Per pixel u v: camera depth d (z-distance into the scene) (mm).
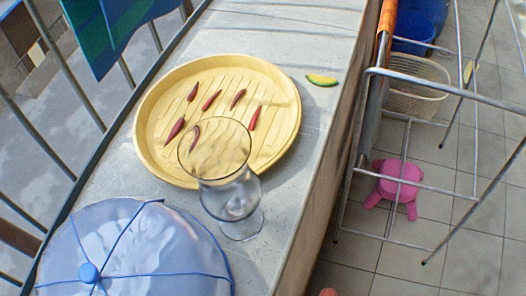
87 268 386
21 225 5175
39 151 6043
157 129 655
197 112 667
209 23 829
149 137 644
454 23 2259
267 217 546
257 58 697
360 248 1482
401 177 1464
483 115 1794
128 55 7235
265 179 583
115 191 596
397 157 1708
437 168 1649
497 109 1808
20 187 5621
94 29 177
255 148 610
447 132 1600
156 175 572
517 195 1504
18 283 471
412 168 1522
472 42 2137
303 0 848
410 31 2001
